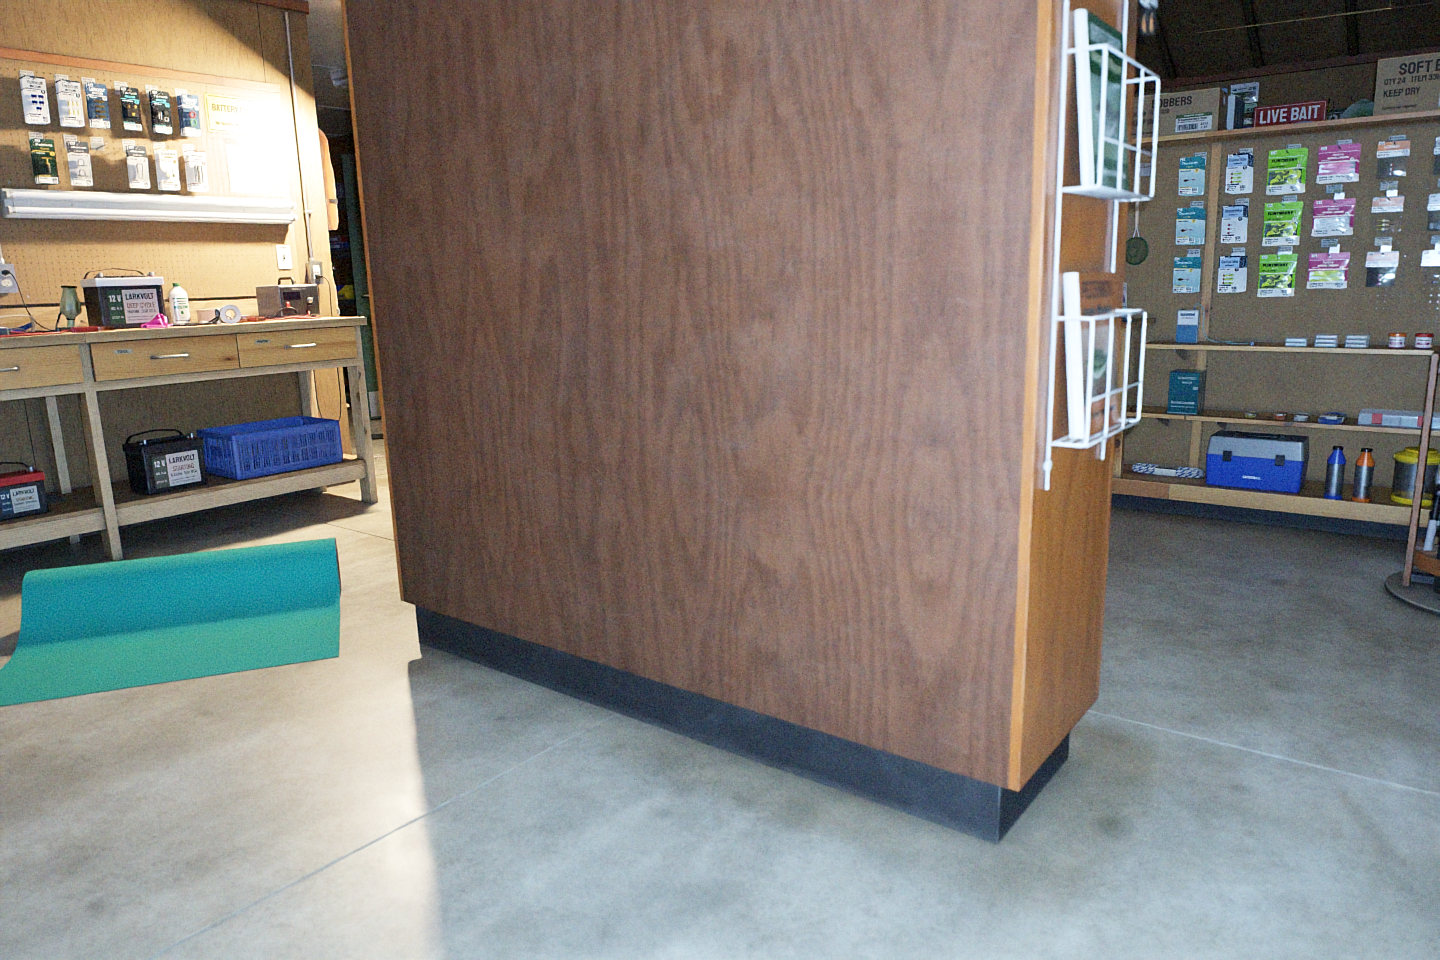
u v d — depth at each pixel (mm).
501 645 2523
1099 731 2120
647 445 2033
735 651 1986
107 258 4067
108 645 2806
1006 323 1503
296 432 4343
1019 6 1400
